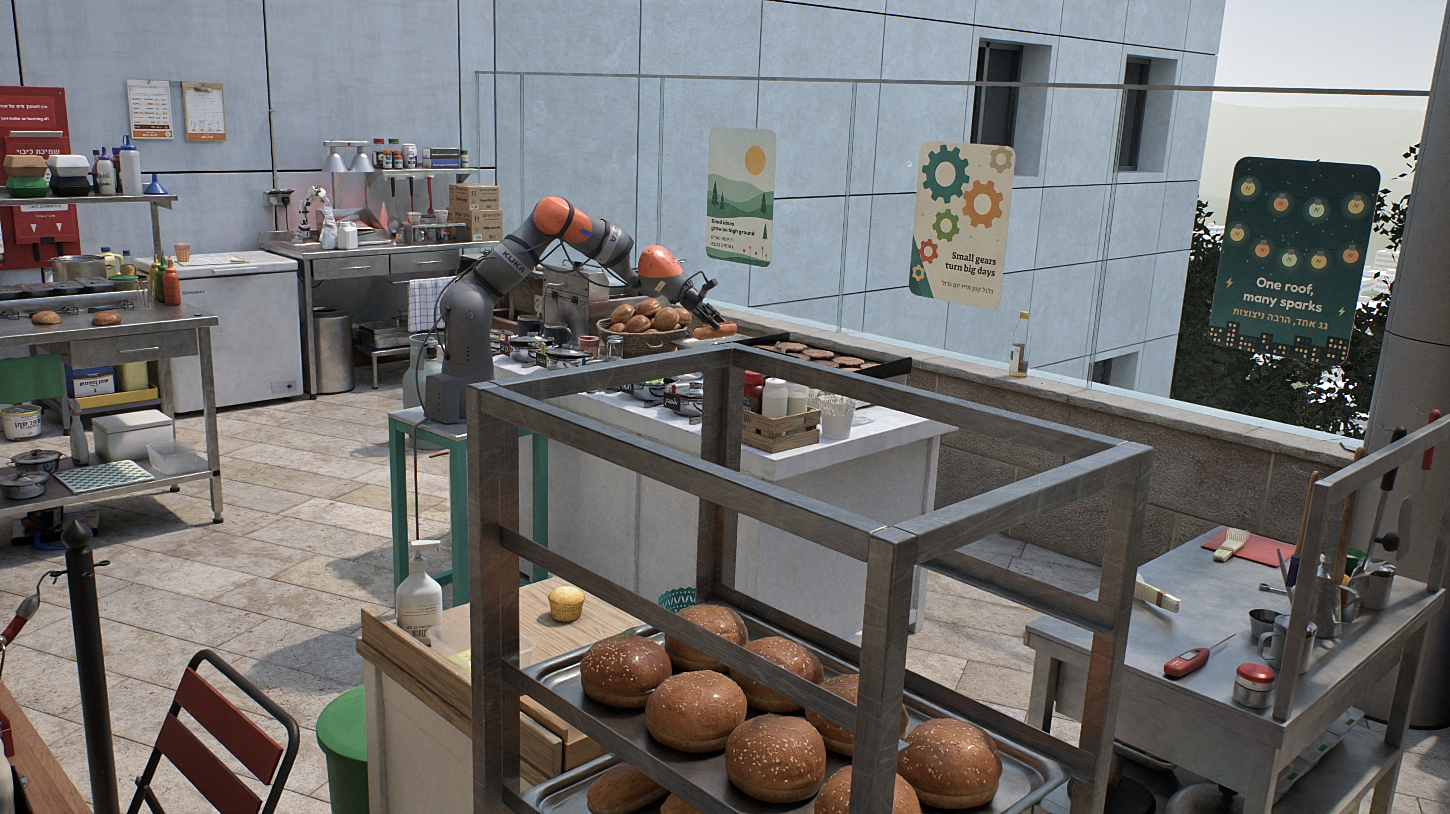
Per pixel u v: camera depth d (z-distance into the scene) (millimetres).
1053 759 1180
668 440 3686
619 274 3912
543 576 4069
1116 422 4709
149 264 6362
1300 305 4258
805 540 3650
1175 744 2142
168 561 4544
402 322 7512
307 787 3125
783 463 3379
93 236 6499
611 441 1052
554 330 4605
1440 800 3274
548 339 4445
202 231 6901
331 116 7296
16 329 4344
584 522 4138
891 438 3724
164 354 4629
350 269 6870
